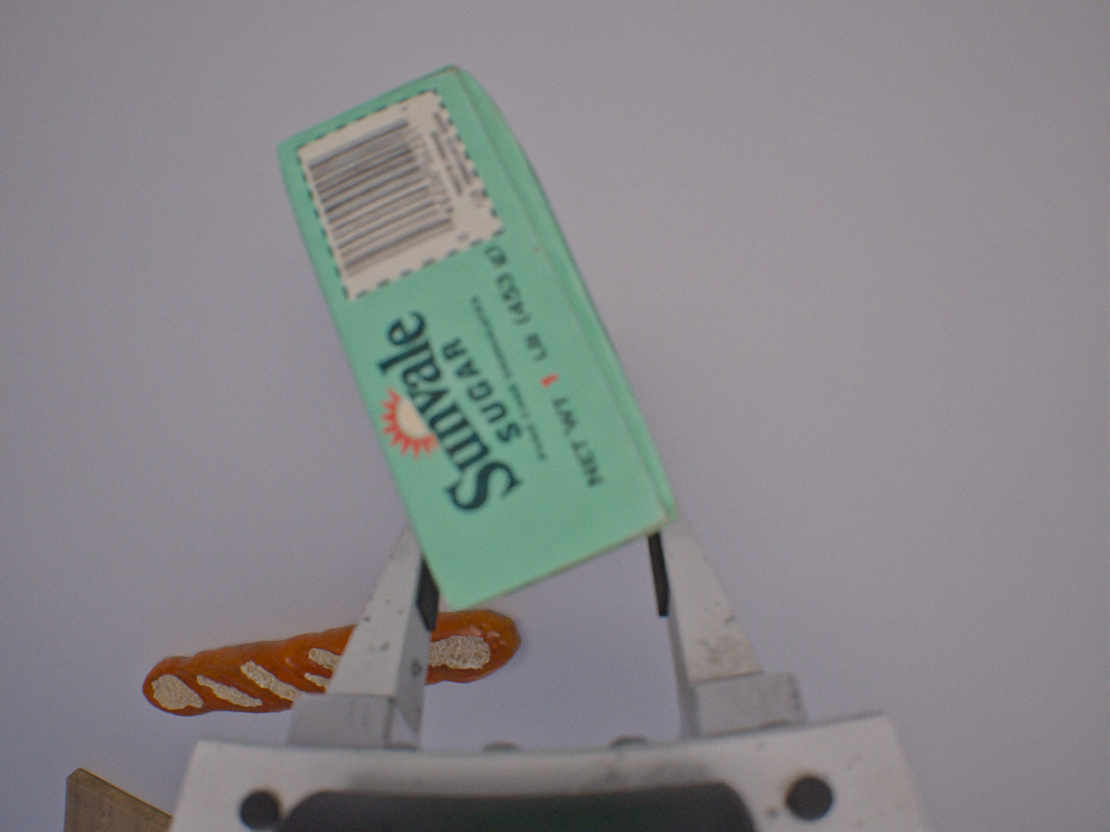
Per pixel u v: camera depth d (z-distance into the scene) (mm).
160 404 333
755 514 315
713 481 315
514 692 332
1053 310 294
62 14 317
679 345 311
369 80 309
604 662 327
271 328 324
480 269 102
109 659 353
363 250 103
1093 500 300
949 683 316
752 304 307
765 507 315
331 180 105
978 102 287
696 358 311
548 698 331
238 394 329
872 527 312
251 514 334
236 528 336
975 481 305
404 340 101
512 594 327
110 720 358
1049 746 315
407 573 130
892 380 305
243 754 79
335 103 311
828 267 302
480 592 97
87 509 344
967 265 296
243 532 336
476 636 306
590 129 304
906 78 289
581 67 302
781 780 71
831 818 66
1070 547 304
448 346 100
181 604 343
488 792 74
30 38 320
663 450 316
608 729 331
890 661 317
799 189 300
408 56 307
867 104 292
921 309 300
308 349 324
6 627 360
